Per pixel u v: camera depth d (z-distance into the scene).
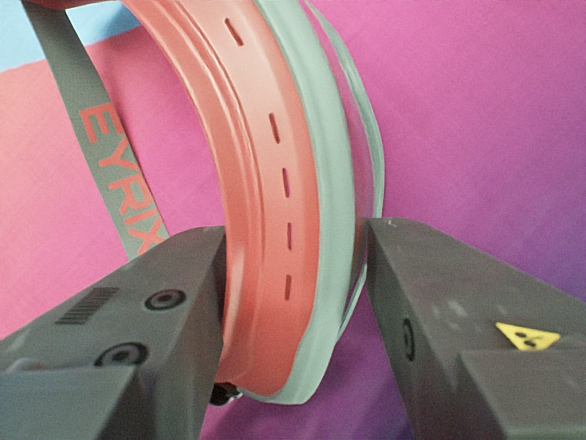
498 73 0.153
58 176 0.166
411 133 0.157
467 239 0.160
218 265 0.104
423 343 0.067
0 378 0.051
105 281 0.090
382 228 0.112
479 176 0.157
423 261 0.091
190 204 0.164
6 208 0.168
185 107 0.160
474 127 0.155
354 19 0.154
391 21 0.153
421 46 0.153
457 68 0.154
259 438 0.173
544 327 0.066
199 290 0.085
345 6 0.153
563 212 0.157
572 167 0.155
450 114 0.155
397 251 0.097
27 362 0.055
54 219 0.168
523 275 0.083
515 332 0.065
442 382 0.058
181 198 0.164
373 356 0.167
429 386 0.065
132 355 0.064
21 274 0.171
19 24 0.160
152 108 0.161
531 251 0.159
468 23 0.152
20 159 0.166
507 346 0.062
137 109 0.161
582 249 0.158
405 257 0.094
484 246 0.160
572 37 0.150
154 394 0.057
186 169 0.163
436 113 0.156
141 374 0.060
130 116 0.162
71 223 0.168
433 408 0.063
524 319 0.068
